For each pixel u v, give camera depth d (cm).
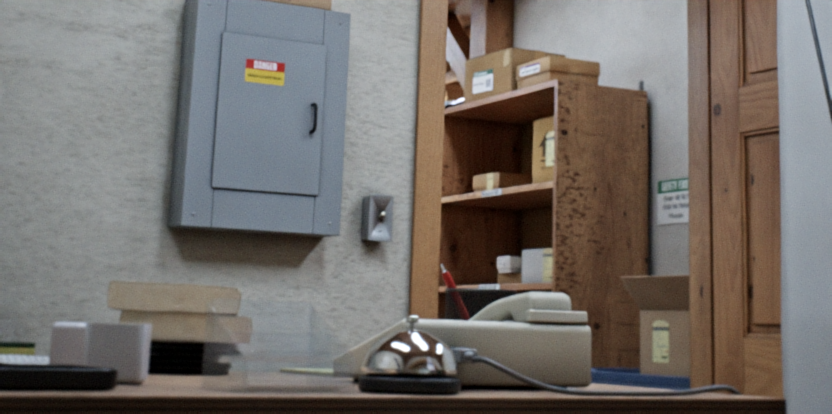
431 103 329.3
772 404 123.9
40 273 279.4
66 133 287.3
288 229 297.2
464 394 114.3
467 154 569.3
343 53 311.7
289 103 302.2
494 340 125.0
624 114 503.9
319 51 308.2
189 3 302.3
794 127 204.1
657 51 513.2
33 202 281.4
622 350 484.0
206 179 290.4
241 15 301.3
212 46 296.7
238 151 294.4
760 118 355.0
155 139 296.3
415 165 324.7
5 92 282.8
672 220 490.7
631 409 116.5
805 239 198.6
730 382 350.3
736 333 351.0
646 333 424.4
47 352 277.1
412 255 319.6
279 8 306.1
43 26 289.2
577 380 127.5
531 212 568.5
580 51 559.0
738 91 363.7
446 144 565.3
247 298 299.6
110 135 291.7
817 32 203.4
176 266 293.3
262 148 297.2
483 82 551.5
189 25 300.1
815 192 198.6
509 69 536.4
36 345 276.4
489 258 565.0
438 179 326.3
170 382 121.3
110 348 114.1
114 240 287.9
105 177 289.5
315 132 304.0
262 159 296.7
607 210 492.2
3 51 284.2
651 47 516.9
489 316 136.9
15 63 284.9
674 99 500.1
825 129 199.0
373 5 328.5
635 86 522.4
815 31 197.3
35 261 279.3
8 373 98.1
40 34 288.5
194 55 294.3
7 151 280.8
